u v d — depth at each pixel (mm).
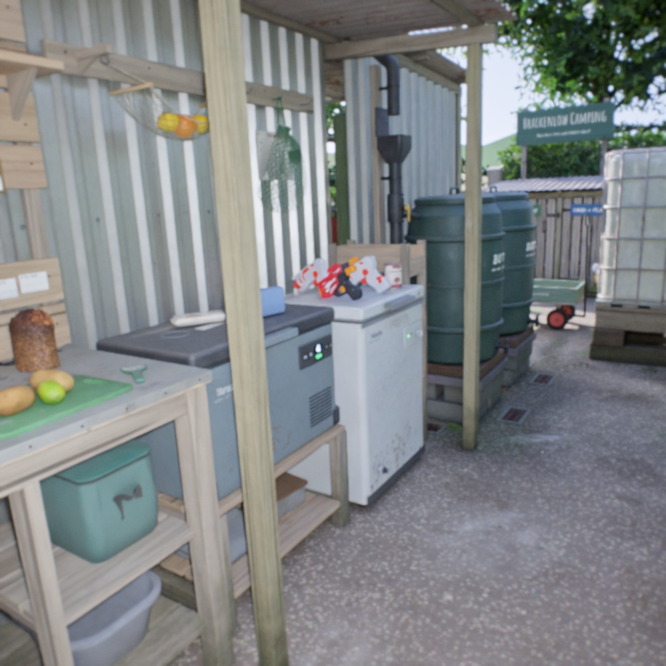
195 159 2112
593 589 1770
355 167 2871
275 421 1791
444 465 2630
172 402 1296
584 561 1905
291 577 1898
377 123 2776
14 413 1066
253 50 2321
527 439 2860
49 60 1363
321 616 1714
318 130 2780
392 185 2835
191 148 2095
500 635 1605
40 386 1108
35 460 1028
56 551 1353
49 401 1102
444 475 2537
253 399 1305
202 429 1371
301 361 1872
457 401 3106
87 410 1116
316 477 2359
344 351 2140
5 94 1426
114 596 1568
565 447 2751
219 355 1543
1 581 1259
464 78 3990
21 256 1621
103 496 1272
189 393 1324
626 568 1859
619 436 2841
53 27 1613
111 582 1232
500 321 3103
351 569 1925
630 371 3819
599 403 3285
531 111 7040
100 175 1810
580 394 3442
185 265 2118
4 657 1404
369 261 2329
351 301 2193
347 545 2060
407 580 1857
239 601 1794
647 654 1511
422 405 2876
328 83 4039
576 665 1489
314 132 2775
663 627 1600
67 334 1632
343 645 1597
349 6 2235
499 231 2975
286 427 1844
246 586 1714
